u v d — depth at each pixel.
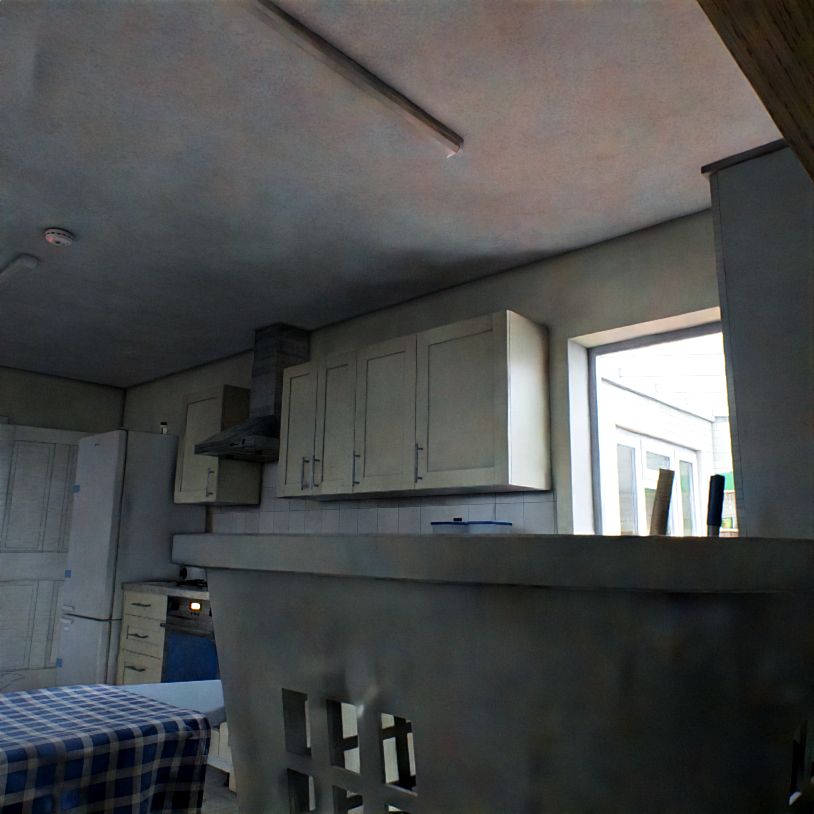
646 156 2.285
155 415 5.442
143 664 3.837
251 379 4.150
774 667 0.261
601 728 0.241
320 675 0.324
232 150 2.291
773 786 0.263
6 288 3.587
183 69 1.903
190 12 1.698
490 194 2.548
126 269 3.309
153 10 1.694
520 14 1.686
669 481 1.018
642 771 0.240
